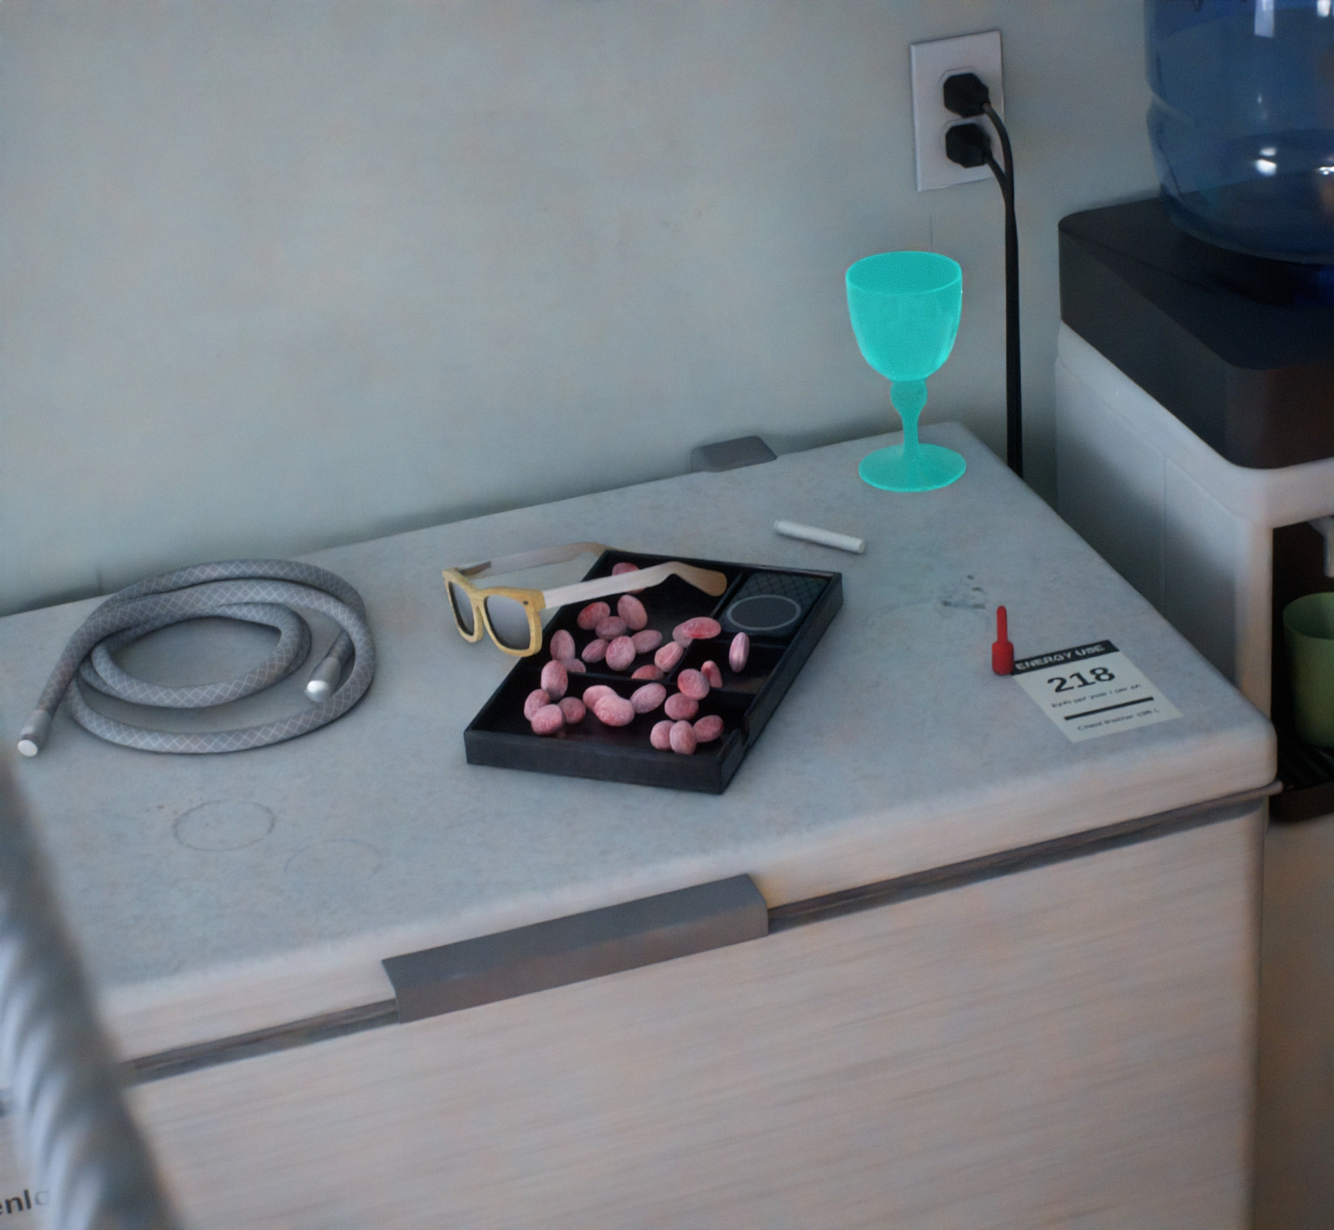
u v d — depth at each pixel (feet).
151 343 7.863
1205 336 7.585
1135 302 7.863
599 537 7.828
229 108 7.684
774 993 6.770
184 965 6.371
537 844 6.669
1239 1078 7.264
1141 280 7.887
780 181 8.198
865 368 8.488
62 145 7.594
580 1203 6.839
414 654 7.393
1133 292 7.862
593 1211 6.858
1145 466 8.010
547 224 8.054
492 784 6.884
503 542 7.840
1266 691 7.784
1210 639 7.857
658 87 7.995
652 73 7.975
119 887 6.631
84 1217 0.429
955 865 6.764
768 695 6.999
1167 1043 7.154
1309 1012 8.220
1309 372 7.435
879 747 6.907
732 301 8.293
